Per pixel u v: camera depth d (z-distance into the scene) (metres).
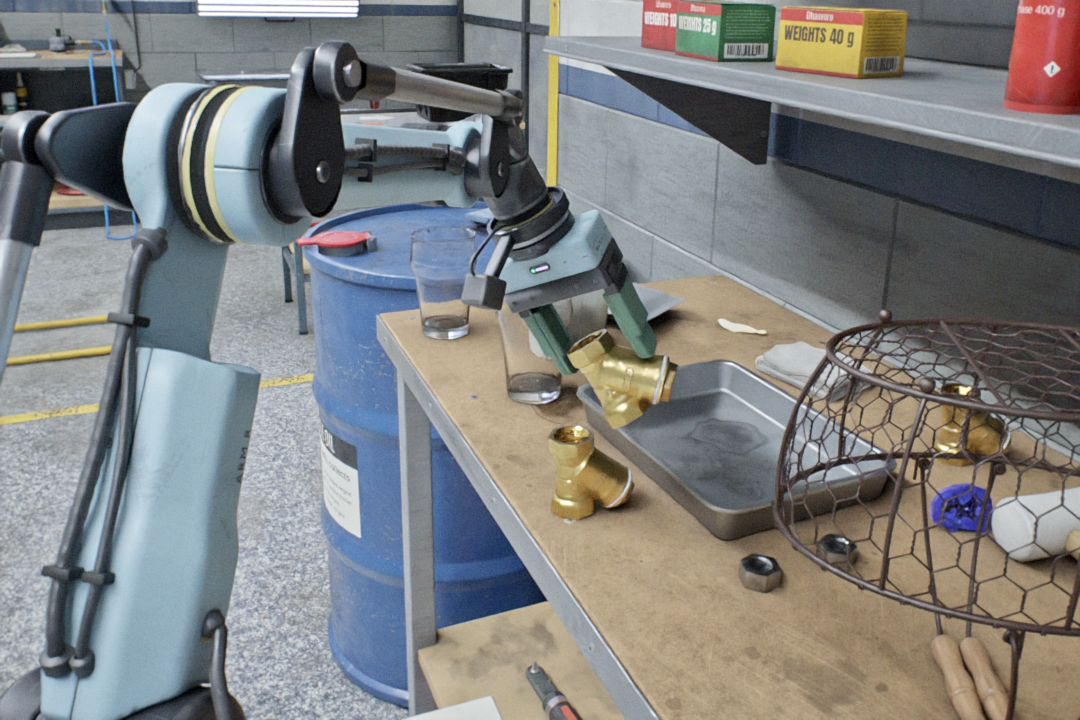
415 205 2.089
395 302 1.616
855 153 1.317
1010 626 0.537
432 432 1.671
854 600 0.785
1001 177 1.094
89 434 2.897
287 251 3.975
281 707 1.849
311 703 1.861
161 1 5.428
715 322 1.413
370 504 1.760
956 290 1.174
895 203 1.257
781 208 1.487
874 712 0.665
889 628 0.752
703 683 0.688
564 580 0.804
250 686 1.901
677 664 0.706
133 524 0.360
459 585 1.767
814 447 1.027
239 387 0.388
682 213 1.771
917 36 1.190
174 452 0.368
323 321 1.734
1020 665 0.715
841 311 1.380
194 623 0.366
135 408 0.370
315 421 3.019
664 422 1.081
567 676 1.490
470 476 1.027
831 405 1.146
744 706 0.667
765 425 1.081
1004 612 0.775
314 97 0.394
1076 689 0.692
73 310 3.926
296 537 2.402
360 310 1.648
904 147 1.230
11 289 0.365
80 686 0.350
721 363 1.163
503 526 0.936
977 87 0.833
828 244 1.390
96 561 0.352
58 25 5.255
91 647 0.351
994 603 0.786
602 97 2.032
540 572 0.848
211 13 5.466
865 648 0.729
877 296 1.306
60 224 5.097
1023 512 0.827
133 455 0.366
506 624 1.605
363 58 0.412
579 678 1.487
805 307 1.457
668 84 1.385
